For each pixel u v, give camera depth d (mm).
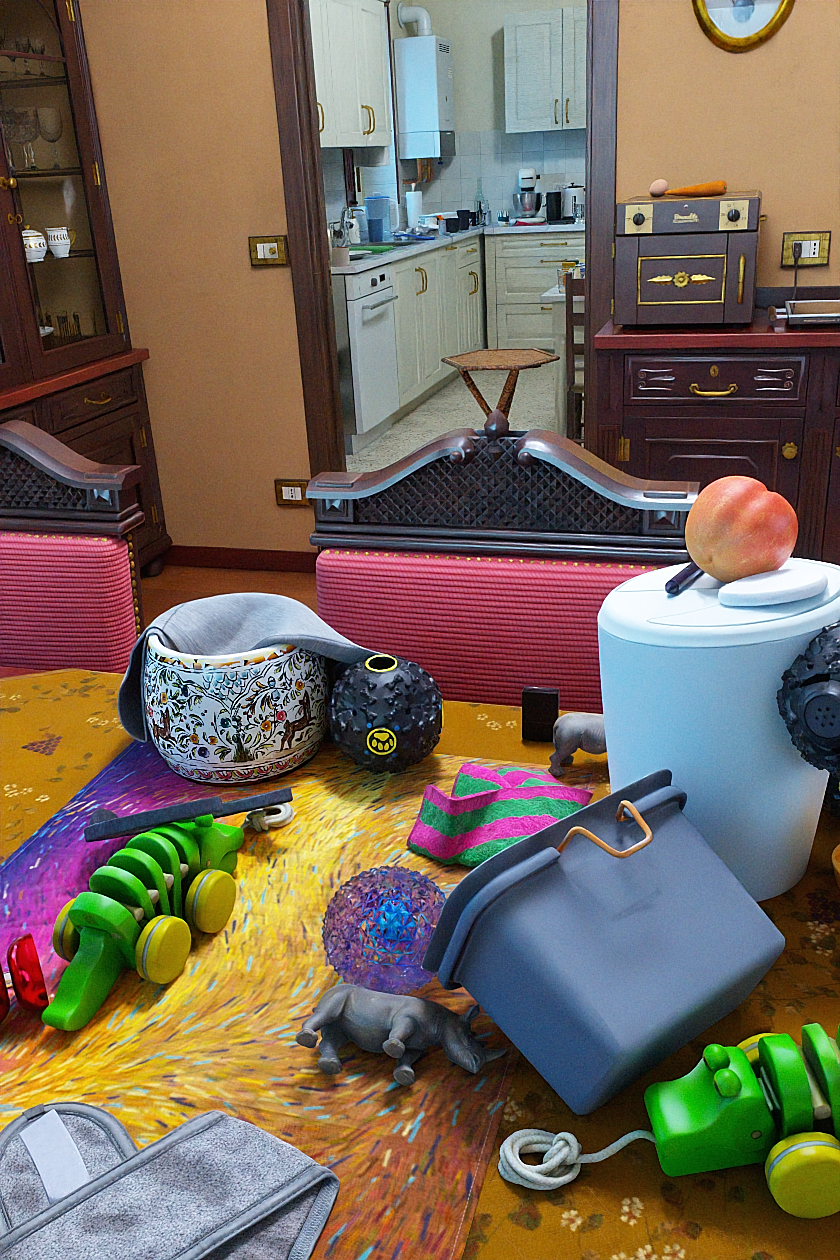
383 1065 745
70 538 1433
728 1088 623
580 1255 612
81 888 949
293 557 3954
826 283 3125
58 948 837
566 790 986
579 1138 683
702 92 3031
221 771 1072
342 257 5193
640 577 930
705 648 785
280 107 3356
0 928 904
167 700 1060
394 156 7409
